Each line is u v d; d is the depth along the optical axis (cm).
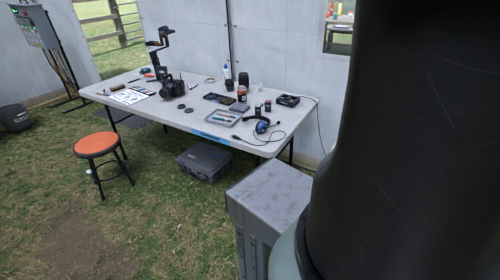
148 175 236.4
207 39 230.9
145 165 250.0
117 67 502.4
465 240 5.7
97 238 183.6
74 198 216.8
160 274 160.4
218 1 207.6
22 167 251.7
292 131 156.0
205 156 231.0
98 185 208.0
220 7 209.2
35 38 312.9
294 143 236.0
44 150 276.7
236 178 230.7
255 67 219.2
